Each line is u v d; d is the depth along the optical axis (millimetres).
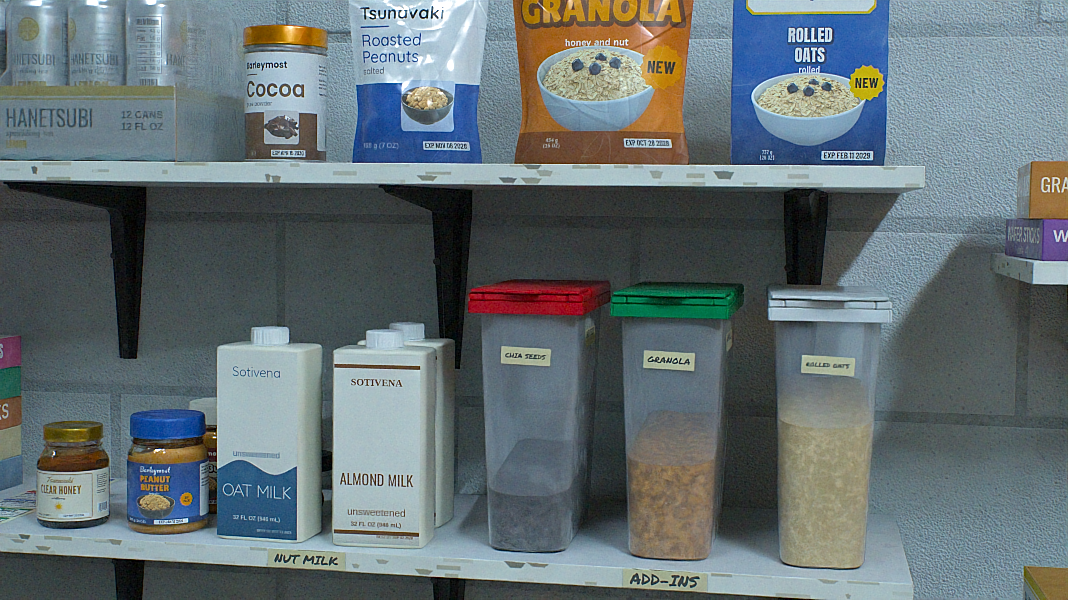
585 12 1354
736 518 1538
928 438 1558
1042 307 1529
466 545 1399
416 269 1651
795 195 1438
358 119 1408
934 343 1551
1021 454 1541
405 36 1387
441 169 1330
